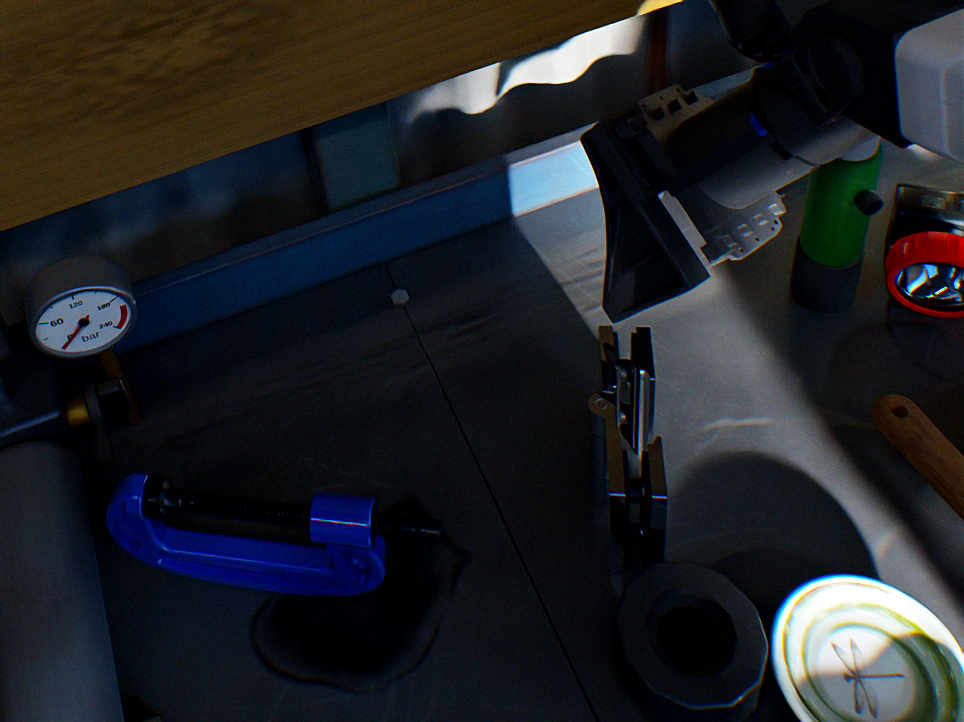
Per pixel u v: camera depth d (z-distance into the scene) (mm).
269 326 884
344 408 820
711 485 733
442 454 781
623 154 663
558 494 747
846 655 642
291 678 693
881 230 848
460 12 757
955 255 753
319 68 752
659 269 673
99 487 810
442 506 755
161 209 932
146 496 693
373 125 846
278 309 894
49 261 922
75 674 647
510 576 714
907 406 705
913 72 499
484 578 716
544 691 663
